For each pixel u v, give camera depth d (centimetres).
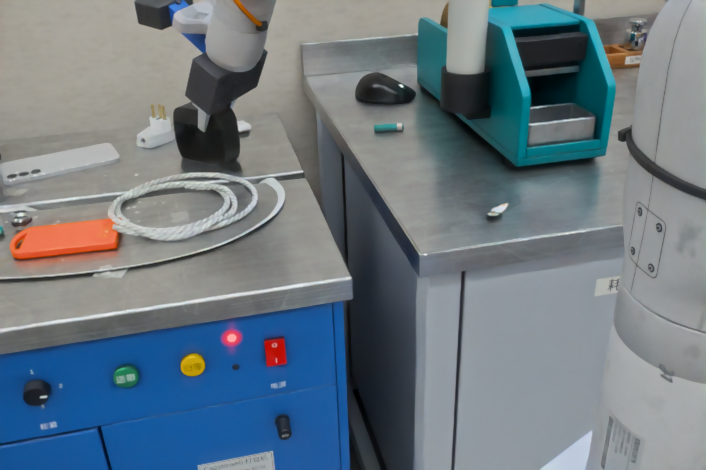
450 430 86.9
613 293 82.5
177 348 74.5
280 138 112.1
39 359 71.3
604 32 138.9
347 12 126.9
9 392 72.3
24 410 73.7
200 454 82.0
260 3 82.7
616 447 40.6
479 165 89.6
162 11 91.9
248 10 83.2
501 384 85.2
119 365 73.8
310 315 76.5
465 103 88.7
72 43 118.7
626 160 89.5
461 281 78.0
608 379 40.6
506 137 88.2
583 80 89.5
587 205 78.6
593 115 87.3
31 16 115.4
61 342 69.8
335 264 76.7
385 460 134.1
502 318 80.4
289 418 82.6
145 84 124.6
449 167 89.4
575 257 78.7
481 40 86.1
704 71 29.1
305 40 127.5
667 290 34.3
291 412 82.2
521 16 91.1
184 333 73.8
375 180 86.5
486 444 89.6
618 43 140.7
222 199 92.4
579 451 50.1
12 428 74.4
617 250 79.6
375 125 101.1
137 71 123.2
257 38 87.3
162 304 70.8
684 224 32.2
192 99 93.7
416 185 84.8
